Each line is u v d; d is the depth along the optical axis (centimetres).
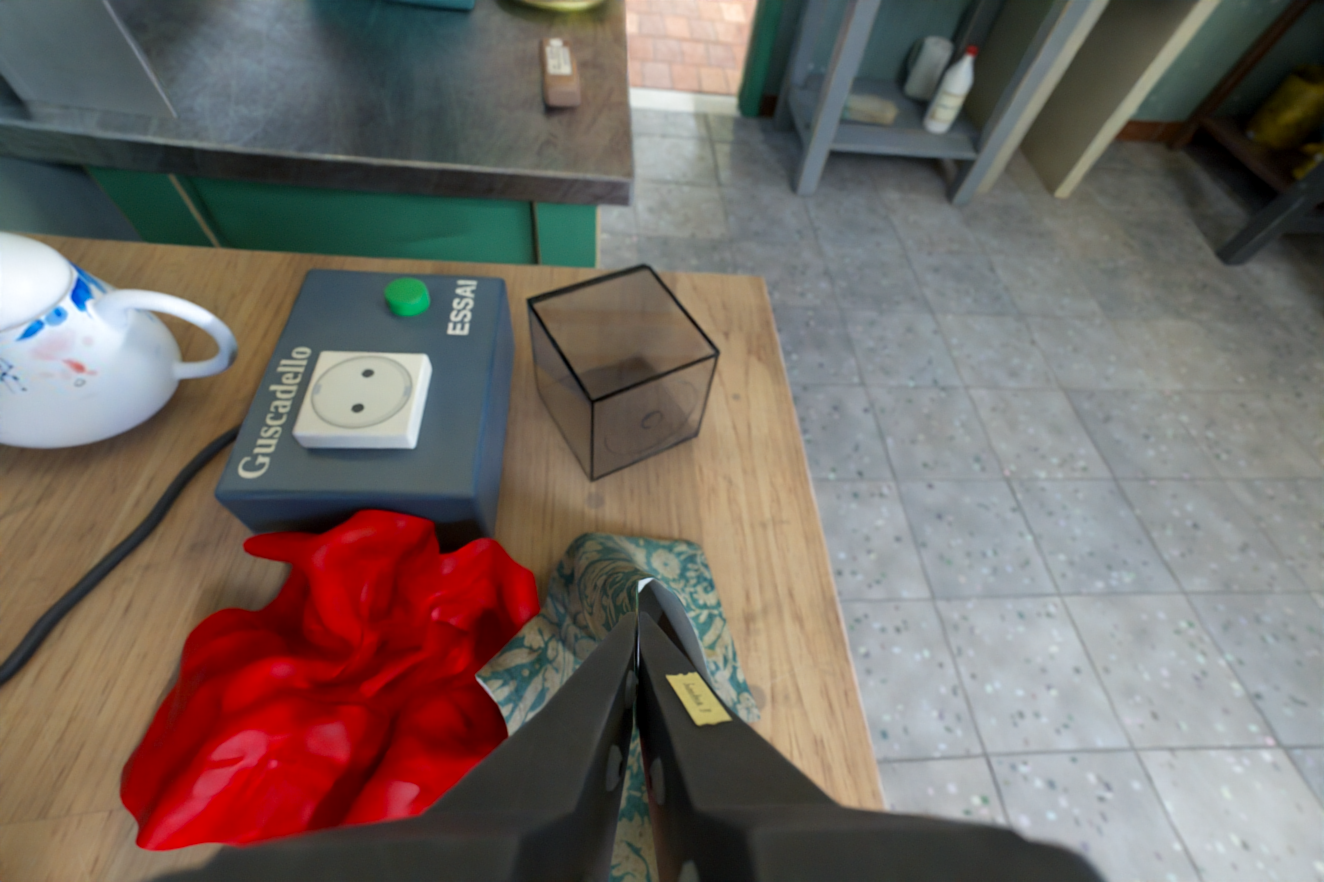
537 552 31.4
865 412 154.1
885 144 197.3
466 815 6.0
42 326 26.7
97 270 38.8
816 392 156.1
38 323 26.6
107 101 47.6
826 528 133.1
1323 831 110.0
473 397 29.3
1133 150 254.3
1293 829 109.5
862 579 127.0
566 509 33.0
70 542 29.0
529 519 32.4
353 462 26.5
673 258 180.6
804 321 171.3
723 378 39.9
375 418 26.5
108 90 47.0
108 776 24.1
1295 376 181.0
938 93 198.7
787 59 219.8
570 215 58.0
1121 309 191.5
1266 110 231.4
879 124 204.7
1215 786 111.7
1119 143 256.8
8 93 47.7
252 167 49.1
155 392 31.1
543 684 24.5
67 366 27.7
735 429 37.6
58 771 24.1
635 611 13.1
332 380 27.4
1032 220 215.9
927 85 214.6
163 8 58.0
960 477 145.7
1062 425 159.6
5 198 49.0
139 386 30.2
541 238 59.9
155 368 30.8
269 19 59.7
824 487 139.3
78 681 25.8
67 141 47.1
